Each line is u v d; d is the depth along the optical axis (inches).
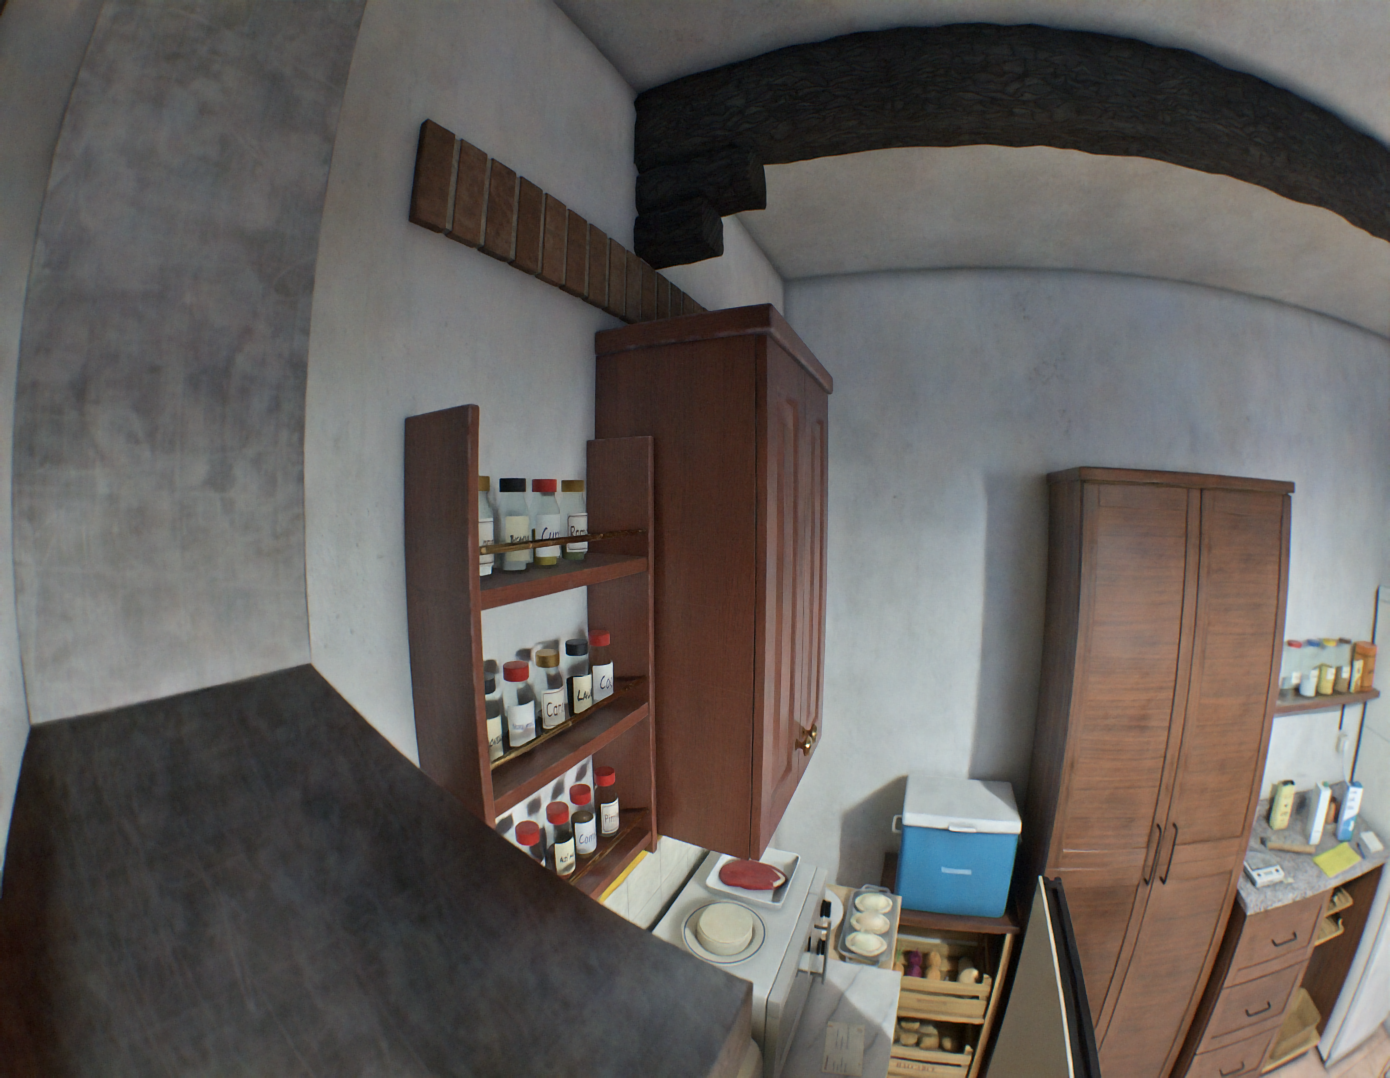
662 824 35.03
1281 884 31.22
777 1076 35.57
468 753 20.51
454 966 8.85
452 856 10.67
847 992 45.83
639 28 31.92
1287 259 32.77
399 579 21.81
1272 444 45.72
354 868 8.66
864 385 76.71
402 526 21.95
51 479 4.08
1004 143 30.36
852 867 79.46
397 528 21.68
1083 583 49.16
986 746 69.92
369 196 18.66
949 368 70.95
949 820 60.67
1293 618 43.77
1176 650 43.65
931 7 27.15
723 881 48.17
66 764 3.83
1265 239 32.68
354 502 19.44
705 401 32.48
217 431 8.35
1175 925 41.34
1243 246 36.74
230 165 7.61
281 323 9.78
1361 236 17.79
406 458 21.71
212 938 5.22
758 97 34.44
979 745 70.41
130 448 6.13
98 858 3.75
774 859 51.68
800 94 33.04
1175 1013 39.38
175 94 5.58
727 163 36.27
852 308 76.89
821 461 47.19
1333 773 35.99
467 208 23.47
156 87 5.00
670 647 34.17
